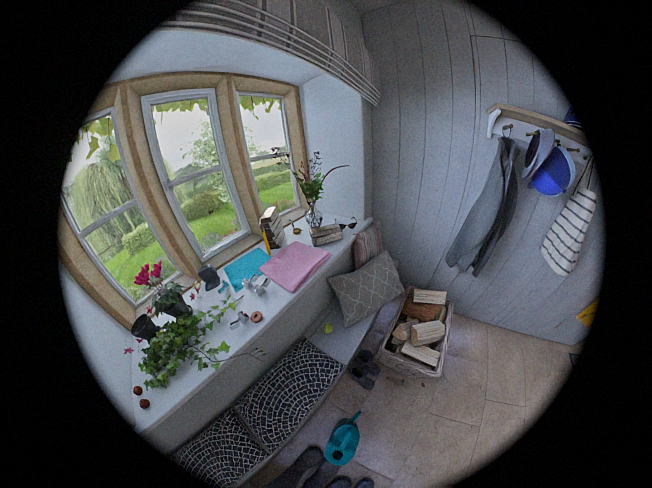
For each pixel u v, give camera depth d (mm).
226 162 610
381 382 703
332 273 810
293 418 311
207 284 565
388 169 855
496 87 227
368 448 333
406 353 647
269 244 771
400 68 449
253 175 788
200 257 616
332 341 671
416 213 888
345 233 877
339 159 869
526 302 502
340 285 735
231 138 554
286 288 532
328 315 814
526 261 466
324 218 1097
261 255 756
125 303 259
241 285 569
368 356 757
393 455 264
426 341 646
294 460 273
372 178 957
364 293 737
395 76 495
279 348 564
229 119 496
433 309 790
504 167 358
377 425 455
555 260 233
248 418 280
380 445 338
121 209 243
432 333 657
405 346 677
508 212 444
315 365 494
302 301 632
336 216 1109
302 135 901
